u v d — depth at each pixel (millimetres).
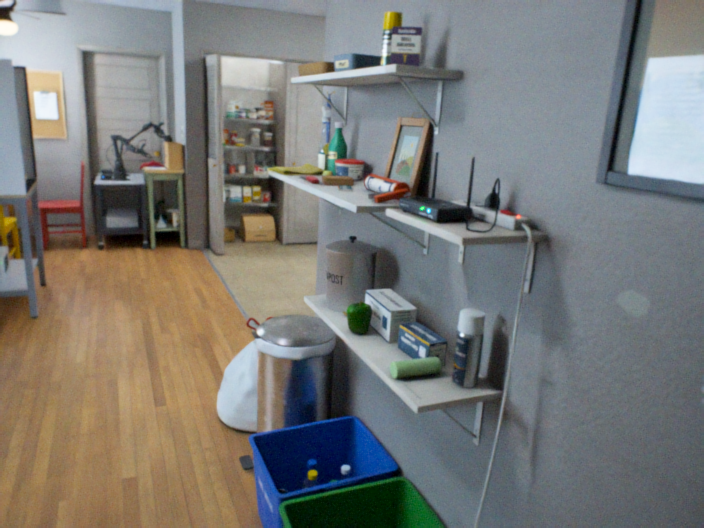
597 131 1077
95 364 3281
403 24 1743
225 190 6692
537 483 1296
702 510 925
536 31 1212
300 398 2219
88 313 4064
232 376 2642
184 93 5632
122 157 6475
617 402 1071
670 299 956
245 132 6719
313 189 1750
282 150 6292
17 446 2469
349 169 1971
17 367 3191
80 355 3386
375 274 2041
